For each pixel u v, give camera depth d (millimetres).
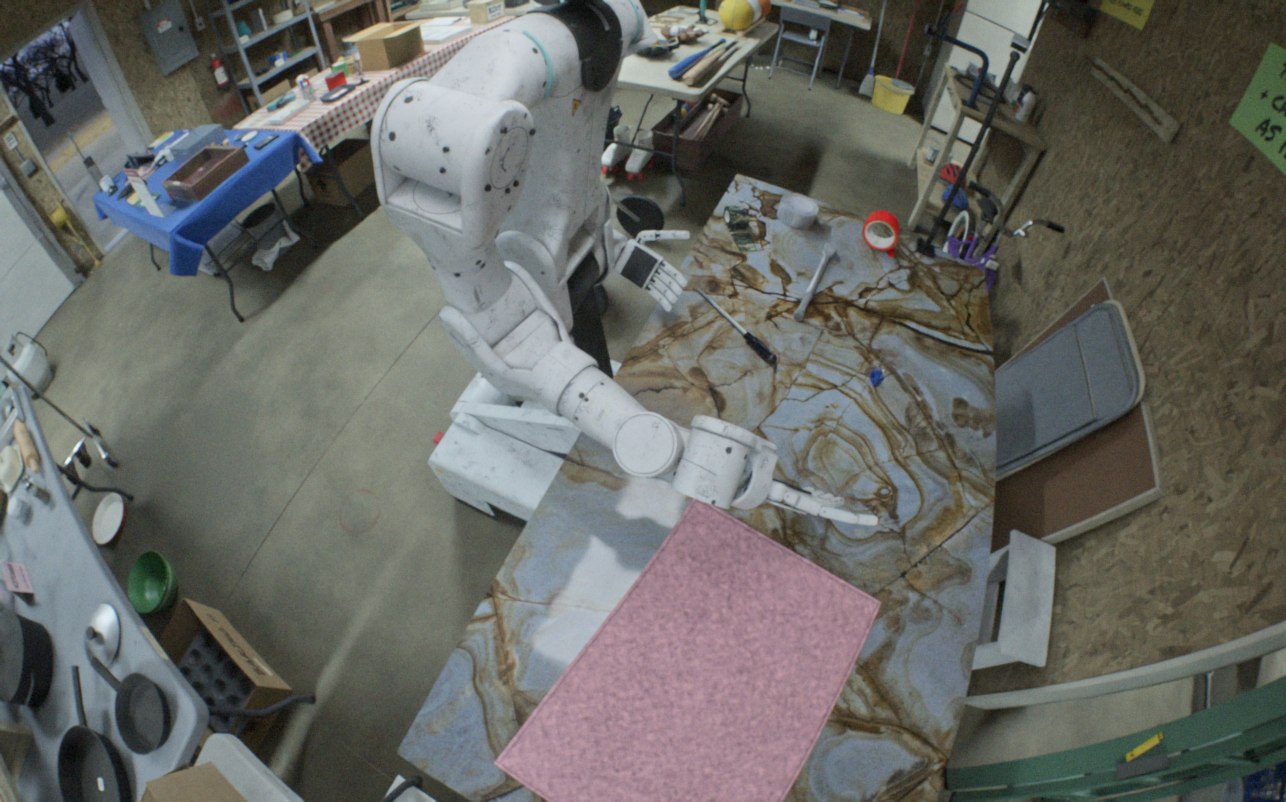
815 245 1184
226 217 1602
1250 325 497
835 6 3199
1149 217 918
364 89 1973
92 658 527
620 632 688
